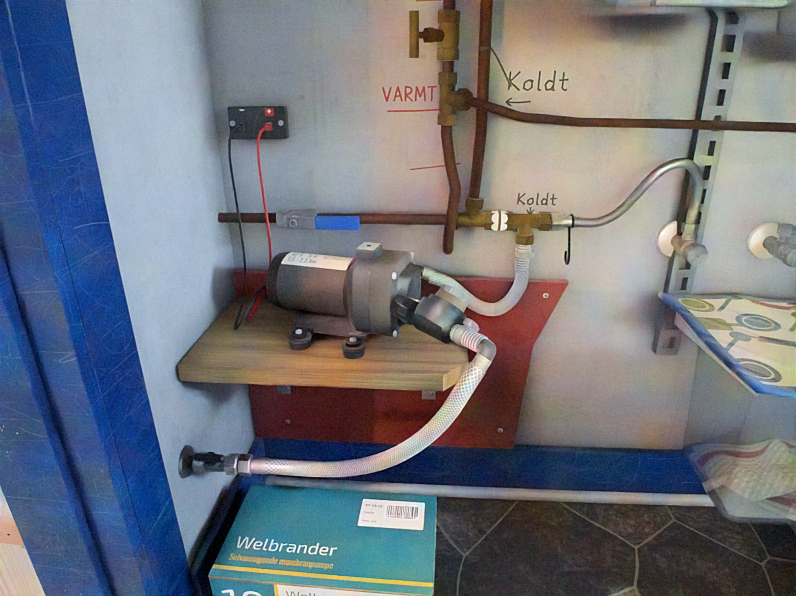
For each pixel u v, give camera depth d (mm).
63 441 493
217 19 702
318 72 718
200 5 693
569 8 665
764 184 727
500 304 785
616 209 721
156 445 589
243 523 716
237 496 830
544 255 793
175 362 655
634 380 862
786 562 802
